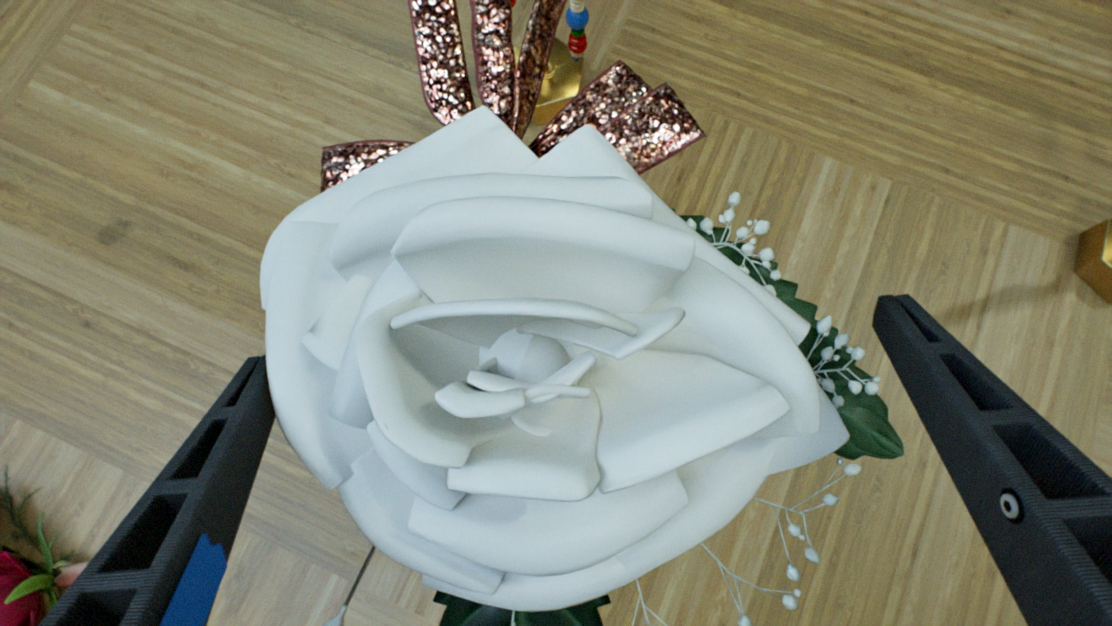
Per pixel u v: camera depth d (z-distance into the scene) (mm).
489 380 78
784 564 275
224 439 85
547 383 78
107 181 325
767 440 98
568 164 98
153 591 68
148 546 78
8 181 325
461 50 106
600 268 83
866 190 319
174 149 329
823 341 105
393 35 345
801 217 316
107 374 299
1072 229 312
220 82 339
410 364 81
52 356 302
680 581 274
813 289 306
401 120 332
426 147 100
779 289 106
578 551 87
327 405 94
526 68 103
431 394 83
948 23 343
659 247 77
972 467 74
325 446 93
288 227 95
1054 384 293
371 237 89
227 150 328
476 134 100
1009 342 298
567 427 87
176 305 308
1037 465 73
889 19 344
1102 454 285
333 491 285
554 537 87
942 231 313
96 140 331
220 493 81
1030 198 317
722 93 334
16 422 294
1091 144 324
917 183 320
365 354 75
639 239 77
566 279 87
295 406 93
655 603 271
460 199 79
